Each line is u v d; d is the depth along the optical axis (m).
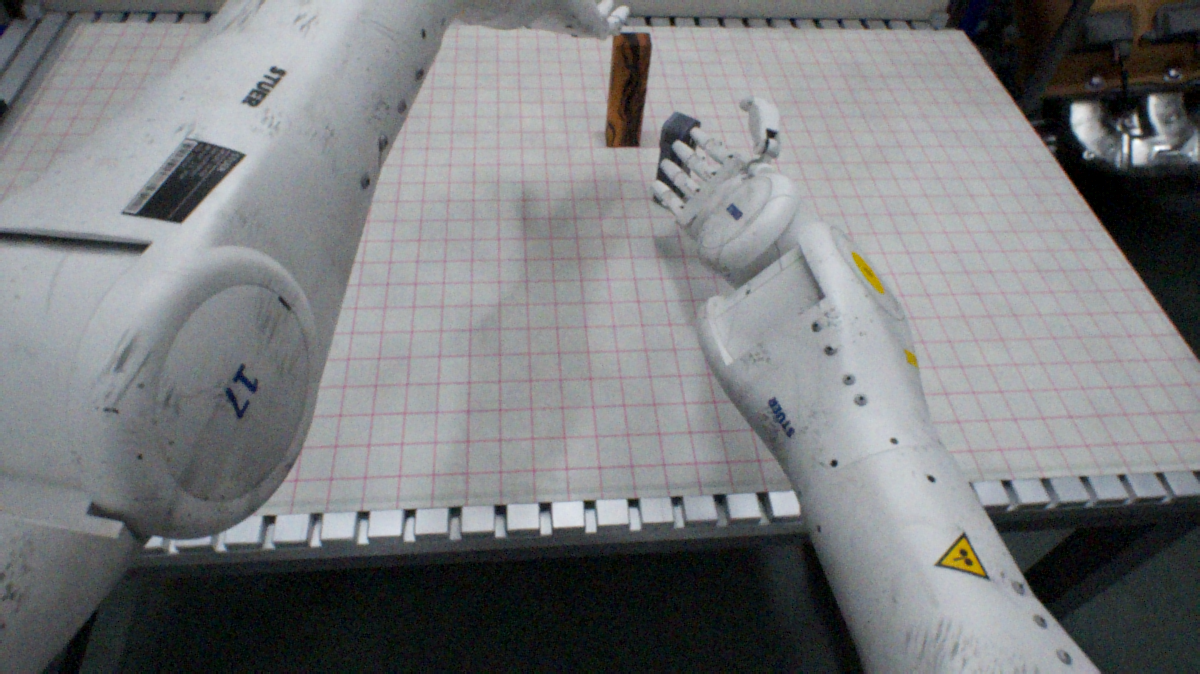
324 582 1.280
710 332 0.453
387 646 1.221
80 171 0.238
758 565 1.340
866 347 0.393
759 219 0.472
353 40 0.290
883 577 0.338
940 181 0.882
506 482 0.612
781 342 0.417
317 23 0.283
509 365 0.684
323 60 0.279
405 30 0.312
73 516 0.202
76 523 0.201
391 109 0.307
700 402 0.671
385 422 0.640
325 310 0.273
